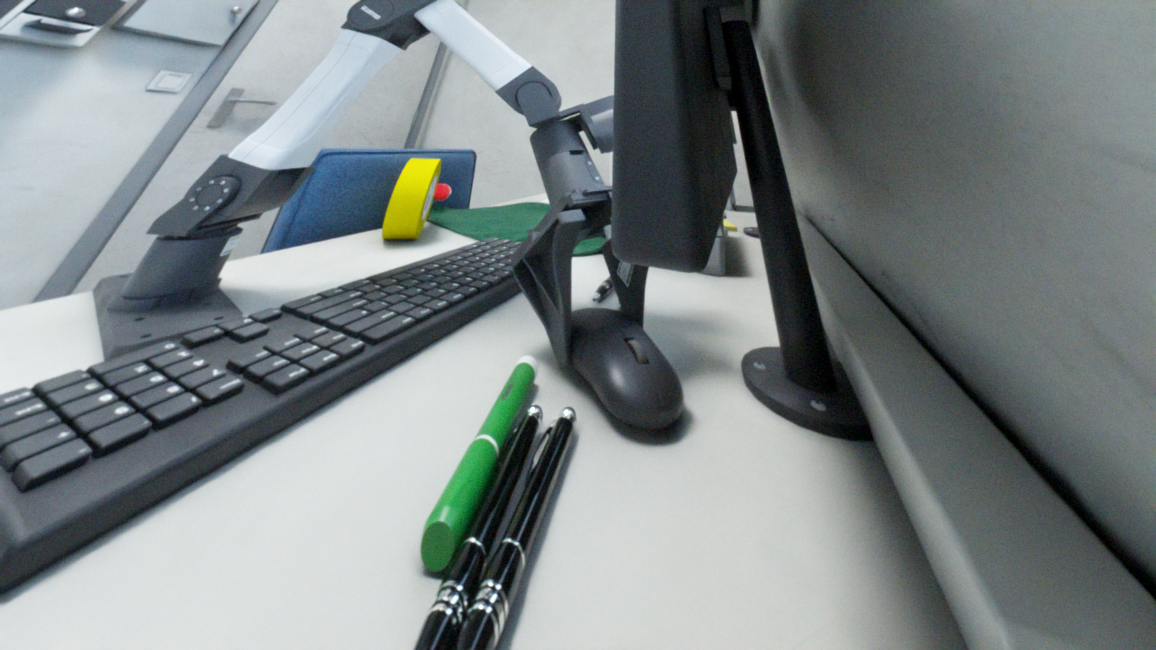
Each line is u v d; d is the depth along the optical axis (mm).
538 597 125
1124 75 89
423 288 331
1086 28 96
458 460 176
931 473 133
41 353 243
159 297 295
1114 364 107
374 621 117
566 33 2172
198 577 126
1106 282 104
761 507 160
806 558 140
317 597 122
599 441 191
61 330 270
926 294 227
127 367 206
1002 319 155
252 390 198
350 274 402
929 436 151
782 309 257
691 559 138
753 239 642
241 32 1385
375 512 150
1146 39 83
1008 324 152
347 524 145
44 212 940
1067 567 104
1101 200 101
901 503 165
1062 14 102
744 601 126
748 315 345
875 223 300
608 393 205
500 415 189
